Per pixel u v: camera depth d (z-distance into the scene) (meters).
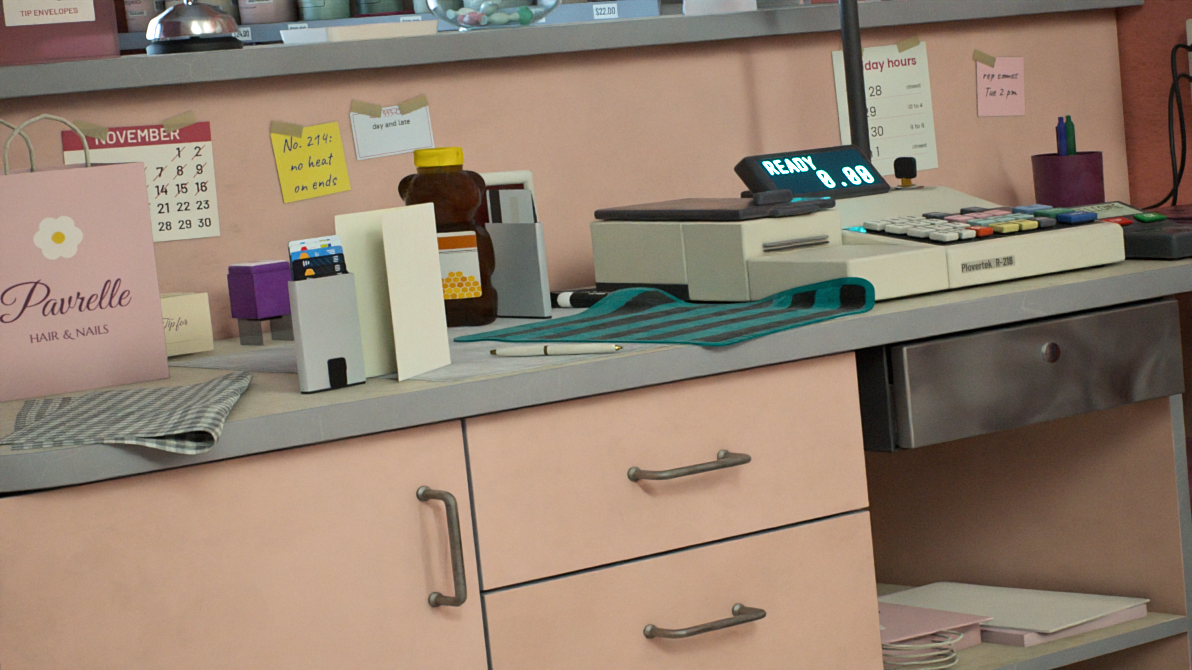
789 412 2.737
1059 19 3.678
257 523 2.384
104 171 2.607
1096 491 3.180
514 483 2.543
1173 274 3.025
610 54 3.240
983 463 3.276
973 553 3.306
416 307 2.543
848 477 2.787
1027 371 2.908
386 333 2.557
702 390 2.670
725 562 2.696
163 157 2.898
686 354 2.626
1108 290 2.965
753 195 2.955
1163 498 3.123
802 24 3.355
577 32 3.156
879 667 2.822
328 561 2.428
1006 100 3.624
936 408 2.832
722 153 3.345
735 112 3.355
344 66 2.975
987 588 3.256
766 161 3.104
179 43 2.976
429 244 2.573
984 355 2.870
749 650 2.718
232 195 2.950
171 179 2.904
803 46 3.415
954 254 2.919
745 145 3.366
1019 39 3.635
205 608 2.357
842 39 3.235
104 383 2.618
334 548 2.431
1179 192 3.731
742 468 2.704
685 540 2.665
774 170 3.100
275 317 2.882
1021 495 3.248
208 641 2.360
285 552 2.402
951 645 2.979
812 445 2.756
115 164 2.650
